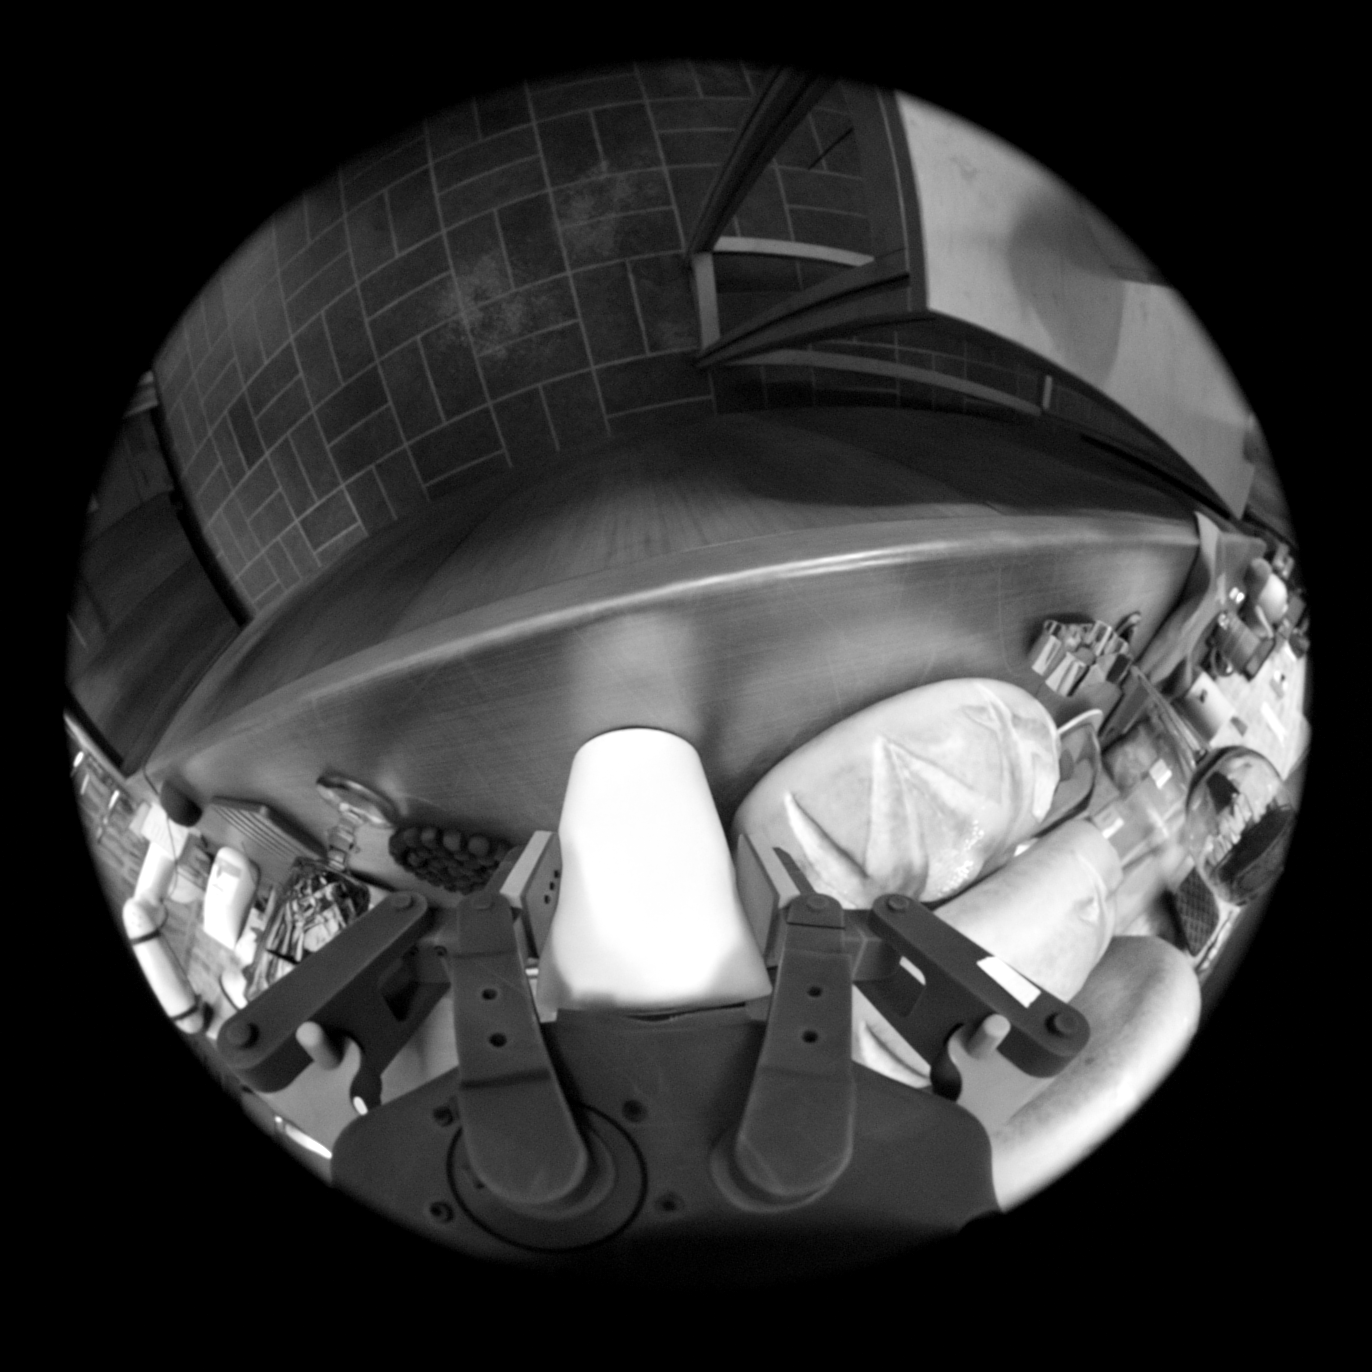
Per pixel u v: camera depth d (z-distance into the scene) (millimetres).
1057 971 55
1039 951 61
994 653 151
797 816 147
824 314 177
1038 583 123
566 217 372
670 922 89
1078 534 109
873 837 126
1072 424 523
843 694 155
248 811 168
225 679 301
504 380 642
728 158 141
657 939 84
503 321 537
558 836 107
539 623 115
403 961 50
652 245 460
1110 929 60
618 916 89
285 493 623
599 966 77
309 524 721
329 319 351
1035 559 114
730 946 89
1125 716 260
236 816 179
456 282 428
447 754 152
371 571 350
